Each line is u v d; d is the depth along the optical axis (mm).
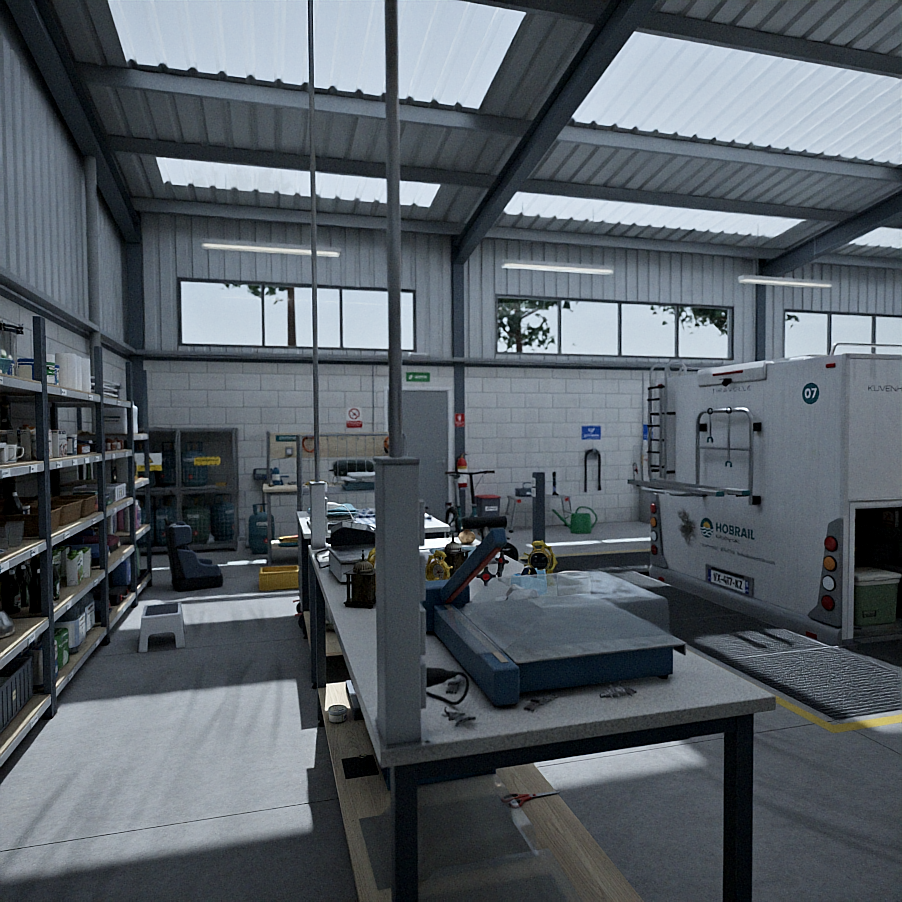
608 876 1862
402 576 1177
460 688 1447
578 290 10139
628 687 1446
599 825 2434
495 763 1263
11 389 3298
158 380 8501
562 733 1262
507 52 5916
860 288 11579
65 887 2122
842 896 2056
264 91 6155
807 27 5728
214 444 8712
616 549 8018
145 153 6895
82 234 6607
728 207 8841
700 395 5992
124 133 6813
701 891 2083
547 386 9974
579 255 10121
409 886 1221
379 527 1209
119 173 7605
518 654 1413
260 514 7878
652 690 1429
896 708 3429
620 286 10307
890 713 3369
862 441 4541
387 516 1166
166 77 5924
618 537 8906
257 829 2424
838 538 4519
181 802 2605
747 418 5409
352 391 9182
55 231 5746
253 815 2513
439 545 3226
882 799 2591
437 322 9528
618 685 1417
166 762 2921
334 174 7484
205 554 7882
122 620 5136
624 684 1463
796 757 2926
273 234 8874
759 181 8473
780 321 11170
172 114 6568
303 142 7143
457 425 9599
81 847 2326
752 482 5266
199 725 3287
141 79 5870
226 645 4516
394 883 1222
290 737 3151
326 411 9092
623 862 2225
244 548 8269
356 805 2225
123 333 8438
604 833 2385
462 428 9626
